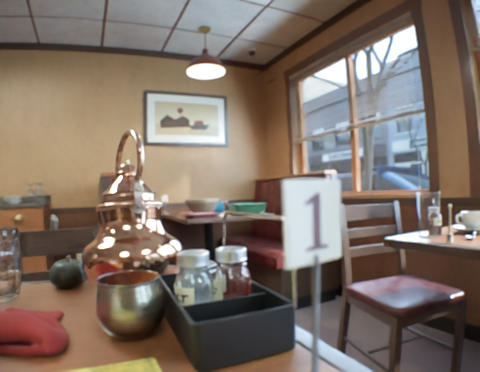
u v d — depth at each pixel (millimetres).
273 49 3229
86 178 2854
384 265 2232
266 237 3289
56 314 397
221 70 2712
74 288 550
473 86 1561
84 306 455
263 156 3660
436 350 1563
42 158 2680
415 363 1469
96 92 2883
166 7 2334
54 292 521
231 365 286
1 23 2153
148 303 337
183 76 3256
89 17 2342
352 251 1525
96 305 335
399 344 1123
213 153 3400
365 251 1555
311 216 209
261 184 3476
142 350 320
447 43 1674
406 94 2013
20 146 2592
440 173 1808
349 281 1490
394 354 1120
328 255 219
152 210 504
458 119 1673
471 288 1625
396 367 1120
